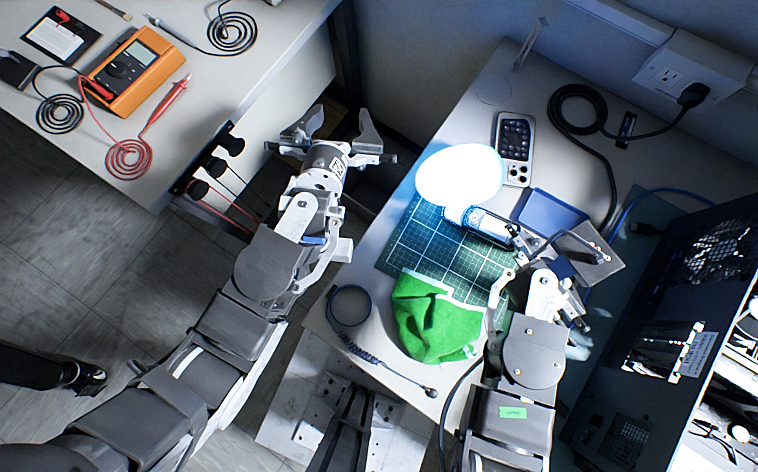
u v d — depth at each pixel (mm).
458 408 582
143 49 699
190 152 689
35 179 1465
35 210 1435
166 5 768
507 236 623
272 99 947
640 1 562
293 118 1090
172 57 706
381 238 649
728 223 529
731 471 404
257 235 378
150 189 672
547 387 354
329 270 1377
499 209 661
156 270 1378
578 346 603
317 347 860
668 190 664
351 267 637
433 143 693
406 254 639
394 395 826
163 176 678
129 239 1407
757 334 522
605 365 577
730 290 447
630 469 423
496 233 624
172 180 676
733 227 530
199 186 684
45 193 1452
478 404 372
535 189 662
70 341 1318
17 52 740
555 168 680
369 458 795
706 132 677
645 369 566
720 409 553
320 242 450
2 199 1446
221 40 744
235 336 368
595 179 675
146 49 699
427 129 1268
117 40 748
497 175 583
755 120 614
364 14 956
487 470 349
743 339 524
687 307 491
